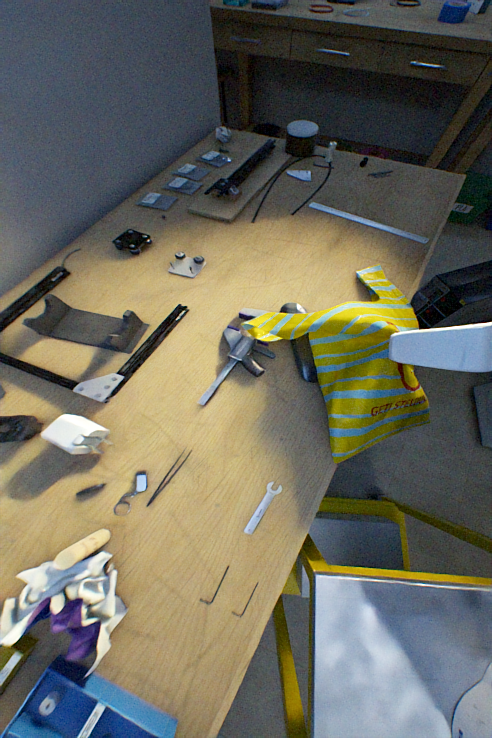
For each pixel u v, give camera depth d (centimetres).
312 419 44.5
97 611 32.1
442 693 32.8
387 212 67.0
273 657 94.2
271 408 45.3
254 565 35.9
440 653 34.4
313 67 173.4
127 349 49.7
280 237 63.2
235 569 35.8
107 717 29.8
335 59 133.2
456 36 112.8
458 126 140.0
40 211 55.3
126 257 60.4
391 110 179.4
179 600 34.4
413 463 121.9
